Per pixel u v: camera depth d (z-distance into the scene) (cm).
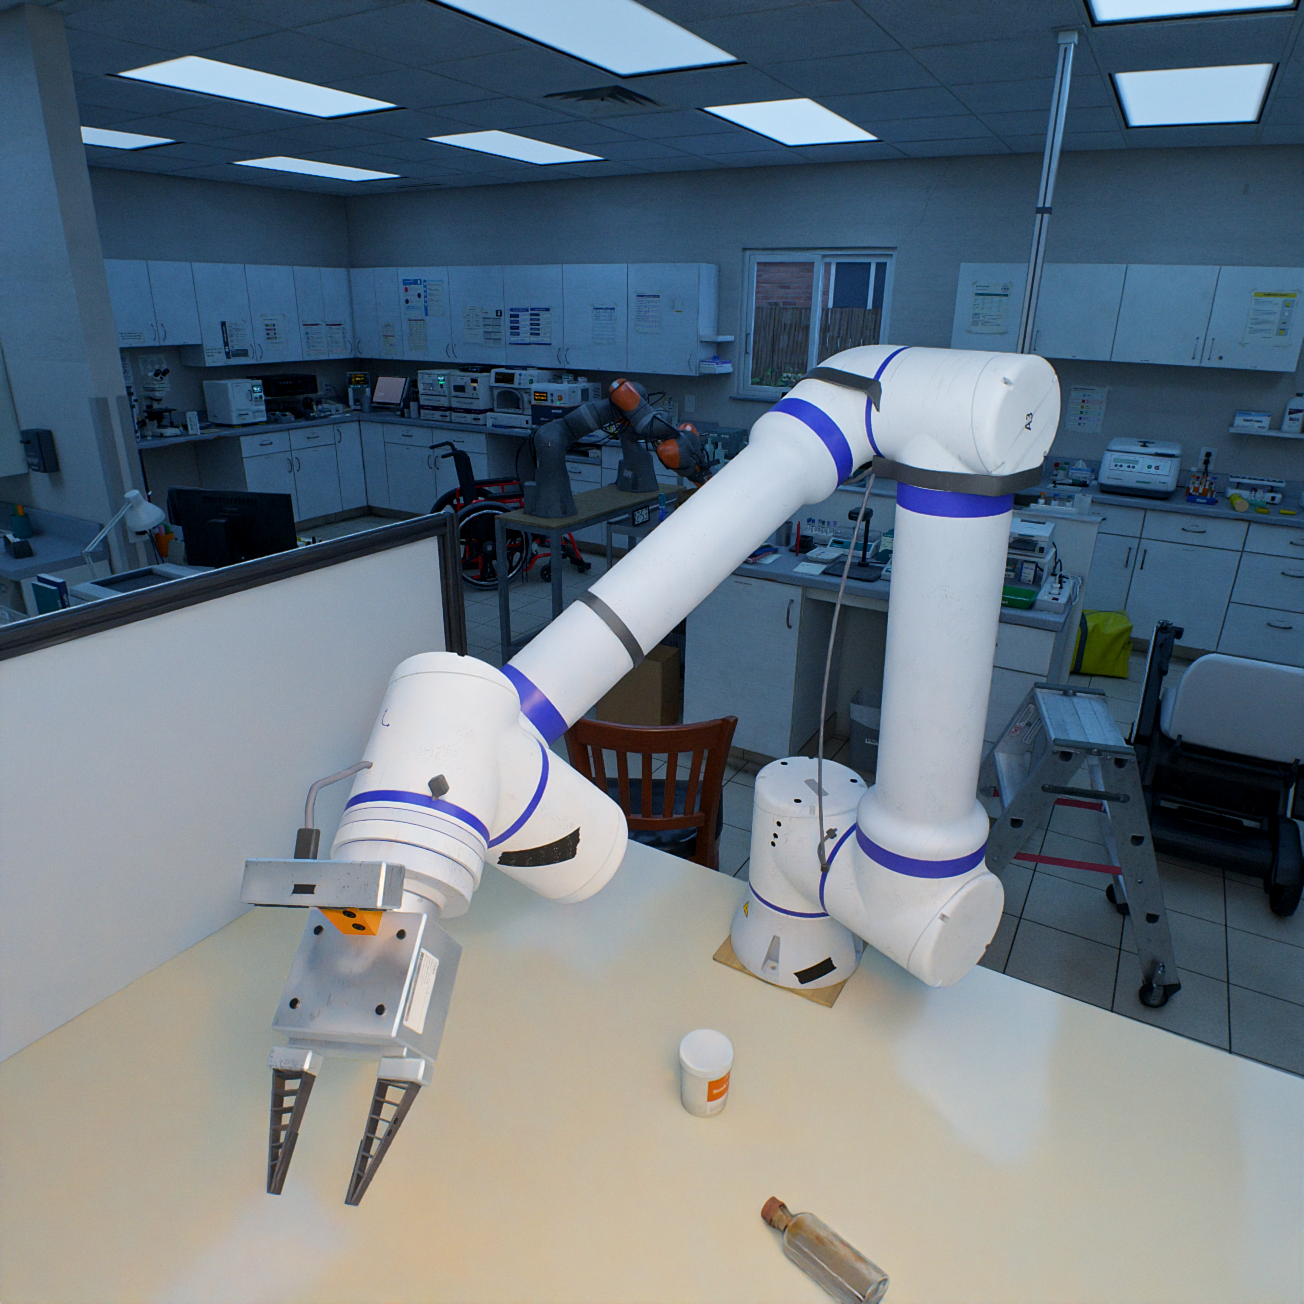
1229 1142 101.1
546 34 303.6
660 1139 101.6
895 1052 114.2
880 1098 107.4
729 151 522.2
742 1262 88.1
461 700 60.6
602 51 323.6
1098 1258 88.3
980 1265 87.8
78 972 115.6
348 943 52.0
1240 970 256.8
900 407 85.2
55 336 308.0
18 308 315.2
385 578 149.0
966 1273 87.0
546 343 665.9
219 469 683.8
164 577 306.5
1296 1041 230.6
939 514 85.6
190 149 524.0
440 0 269.1
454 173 625.8
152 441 600.3
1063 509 333.2
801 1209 93.6
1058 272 481.0
